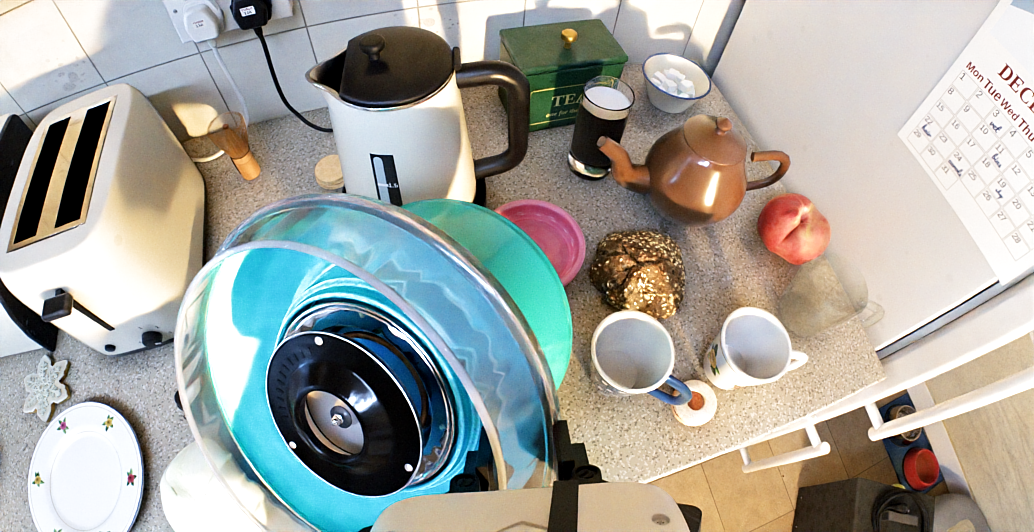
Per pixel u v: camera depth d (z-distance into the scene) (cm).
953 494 114.6
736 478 130.0
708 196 52.5
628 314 45.3
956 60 35.8
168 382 45.6
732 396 49.8
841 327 54.8
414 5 57.1
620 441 46.9
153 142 43.7
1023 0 26.8
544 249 56.2
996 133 33.7
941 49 37.2
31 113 47.0
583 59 57.4
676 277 53.0
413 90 38.1
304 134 63.8
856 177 53.6
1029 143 30.5
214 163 60.6
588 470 18.4
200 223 52.9
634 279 52.2
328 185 58.7
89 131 40.1
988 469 112.5
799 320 54.9
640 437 47.2
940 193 41.9
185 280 46.3
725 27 73.3
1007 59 30.4
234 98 60.1
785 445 135.4
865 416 140.8
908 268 48.2
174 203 46.7
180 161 50.1
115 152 37.2
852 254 56.9
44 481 36.9
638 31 70.5
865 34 46.1
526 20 64.0
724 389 49.7
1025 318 33.8
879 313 53.8
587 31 60.7
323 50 58.7
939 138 40.4
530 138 65.7
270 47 55.4
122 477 39.0
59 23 39.7
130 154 38.9
